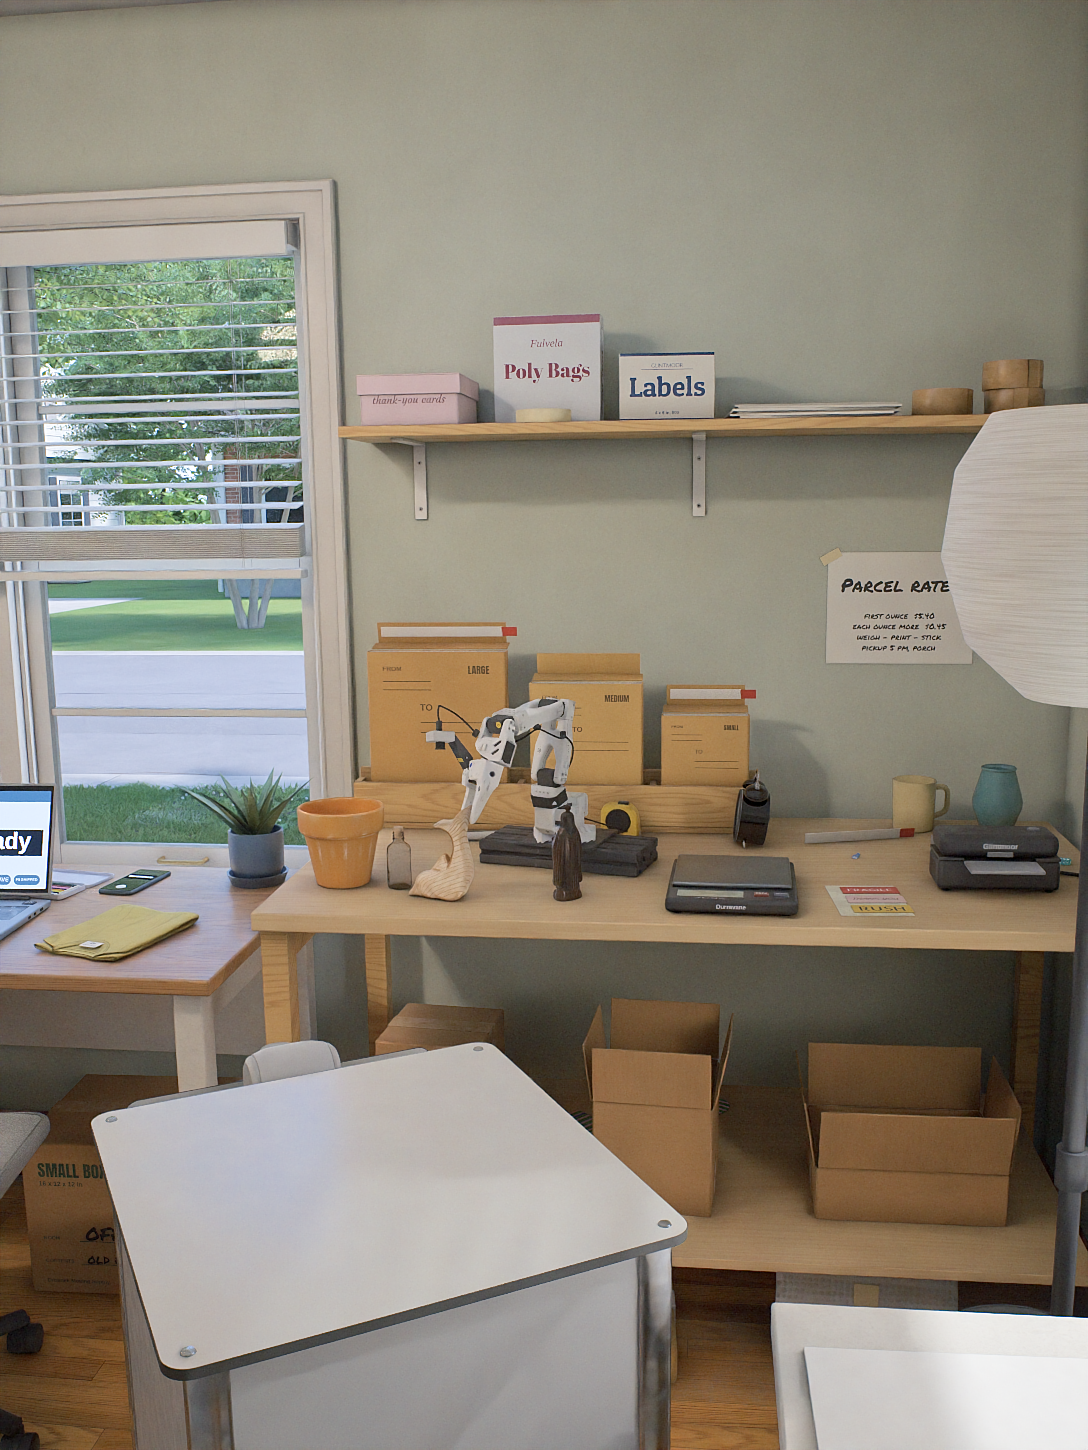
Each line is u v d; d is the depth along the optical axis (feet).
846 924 6.391
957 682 8.457
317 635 8.852
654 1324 3.636
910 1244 6.933
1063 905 6.641
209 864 9.532
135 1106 4.659
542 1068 9.249
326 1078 4.611
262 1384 3.180
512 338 8.035
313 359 8.544
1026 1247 6.883
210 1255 3.511
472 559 8.687
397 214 8.361
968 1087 7.766
